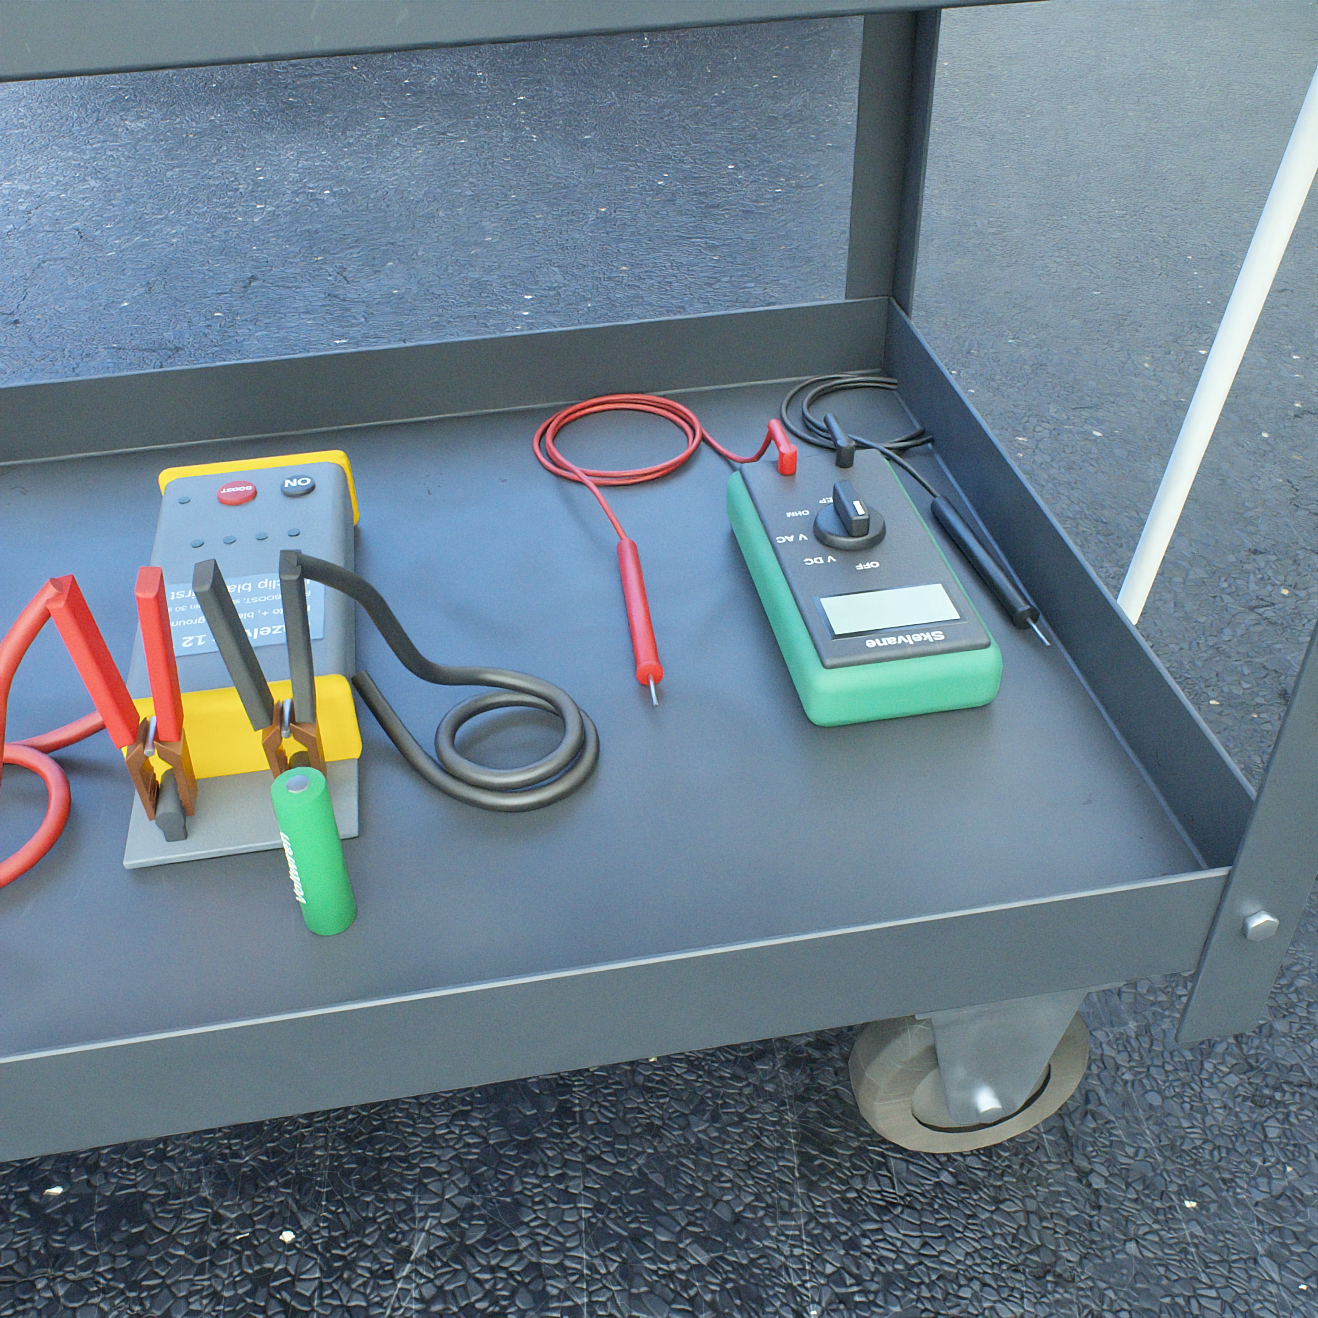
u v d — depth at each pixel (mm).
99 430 745
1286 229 662
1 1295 564
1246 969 467
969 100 1704
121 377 729
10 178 1590
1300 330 1197
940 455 723
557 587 645
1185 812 510
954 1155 600
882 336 789
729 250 1368
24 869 508
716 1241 573
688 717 571
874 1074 556
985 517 671
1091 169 1510
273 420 758
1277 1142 601
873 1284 557
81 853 521
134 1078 411
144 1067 408
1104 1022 651
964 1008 505
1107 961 456
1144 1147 601
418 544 676
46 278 1365
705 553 663
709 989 430
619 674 594
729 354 780
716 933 482
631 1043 440
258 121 1723
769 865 506
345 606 582
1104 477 1023
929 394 728
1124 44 1867
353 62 1909
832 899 493
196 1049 407
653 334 764
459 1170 602
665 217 1440
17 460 747
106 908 499
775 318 771
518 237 1410
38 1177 605
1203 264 1309
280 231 1441
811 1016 447
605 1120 619
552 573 654
